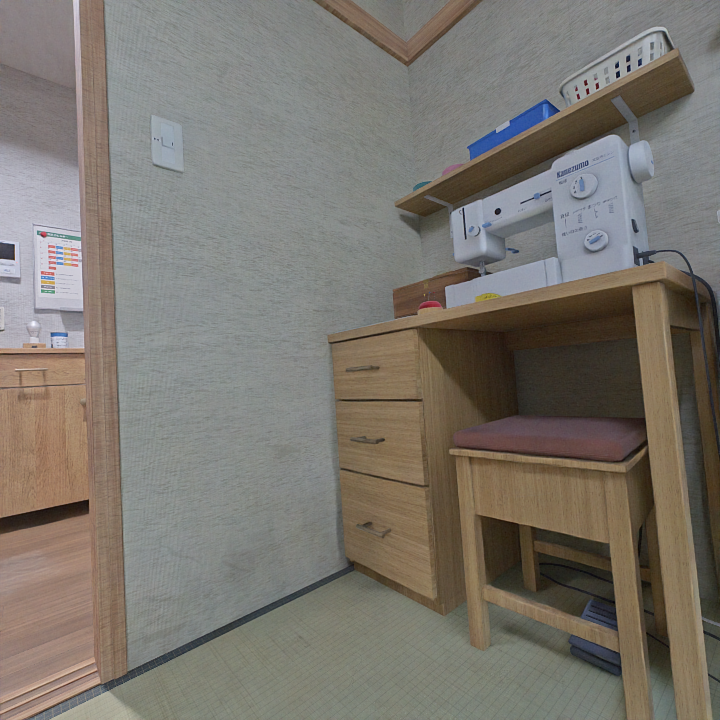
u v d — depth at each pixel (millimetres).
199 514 897
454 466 960
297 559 1051
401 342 931
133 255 852
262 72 1106
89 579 1187
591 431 691
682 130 905
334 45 1297
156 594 827
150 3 920
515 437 711
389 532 975
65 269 2140
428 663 749
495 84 1261
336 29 1310
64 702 714
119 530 787
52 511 1930
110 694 725
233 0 1064
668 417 548
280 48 1153
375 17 1445
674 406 548
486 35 1282
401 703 662
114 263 827
